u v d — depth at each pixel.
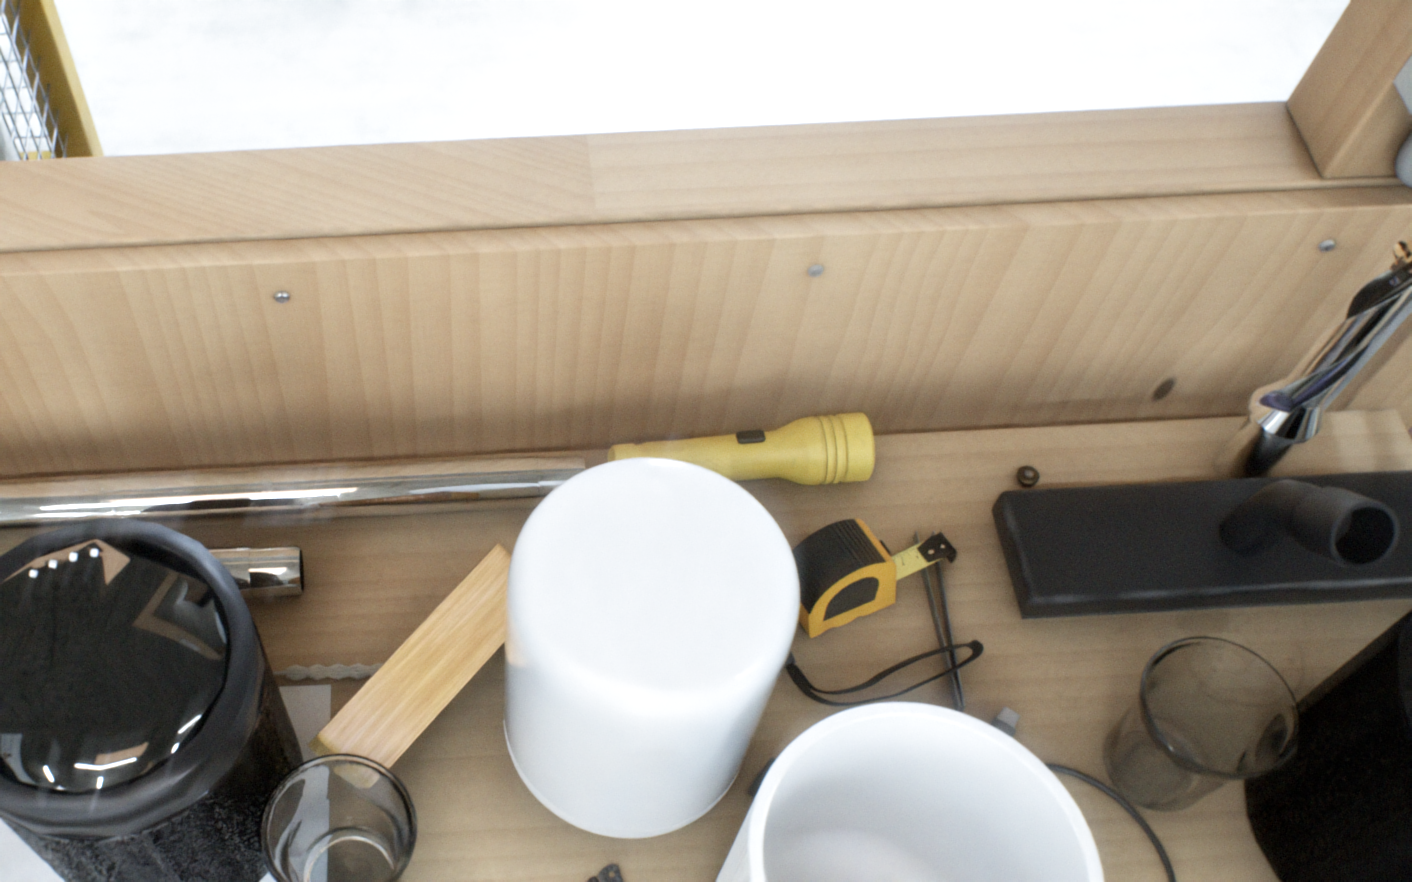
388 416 0.948
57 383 0.897
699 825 0.796
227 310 0.844
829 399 0.958
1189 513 0.859
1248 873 0.778
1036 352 0.924
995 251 0.835
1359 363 0.955
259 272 0.817
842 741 0.650
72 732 0.631
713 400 0.952
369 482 0.878
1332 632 0.852
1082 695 0.833
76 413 0.926
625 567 0.652
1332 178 0.826
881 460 0.919
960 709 0.827
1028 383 0.954
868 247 0.826
